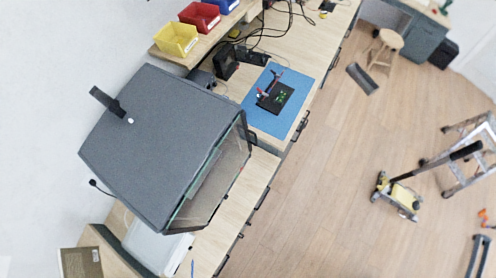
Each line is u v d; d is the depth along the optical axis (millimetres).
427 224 1440
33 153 429
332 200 1605
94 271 624
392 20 2172
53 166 518
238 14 749
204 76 897
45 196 510
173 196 460
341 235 1495
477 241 1212
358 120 1854
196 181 489
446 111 1844
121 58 621
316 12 1173
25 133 384
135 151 507
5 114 305
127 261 726
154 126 531
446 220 1424
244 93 954
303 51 1039
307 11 1178
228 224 859
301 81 961
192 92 564
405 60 2130
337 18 1147
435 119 1815
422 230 1427
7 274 341
